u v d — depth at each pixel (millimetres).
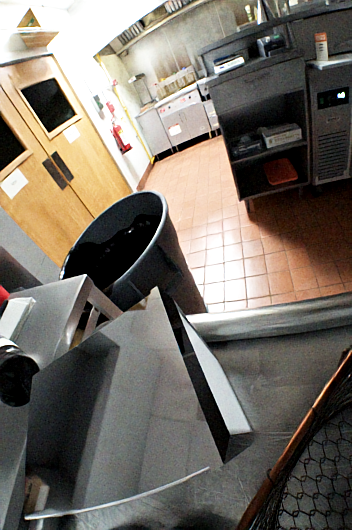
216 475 181
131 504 188
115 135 2494
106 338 151
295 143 1201
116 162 2563
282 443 173
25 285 1035
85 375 138
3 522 150
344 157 1115
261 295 1225
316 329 213
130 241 1084
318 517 113
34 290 525
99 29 1914
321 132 1052
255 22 2121
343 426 152
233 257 1511
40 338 366
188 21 2411
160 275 672
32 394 149
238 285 1348
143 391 112
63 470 96
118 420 106
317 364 203
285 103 1359
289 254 1293
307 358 213
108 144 2419
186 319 182
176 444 86
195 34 2552
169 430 92
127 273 567
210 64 1281
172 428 92
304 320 212
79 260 910
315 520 112
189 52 2783
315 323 207
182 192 2484
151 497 188
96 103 2171
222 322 258
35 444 115
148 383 114
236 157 1418
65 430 114
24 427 243
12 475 194
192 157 3070
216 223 1836
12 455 217
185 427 90
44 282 975
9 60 1115
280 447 171
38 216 1464
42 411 132
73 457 100
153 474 80
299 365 214
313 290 1070
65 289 431
